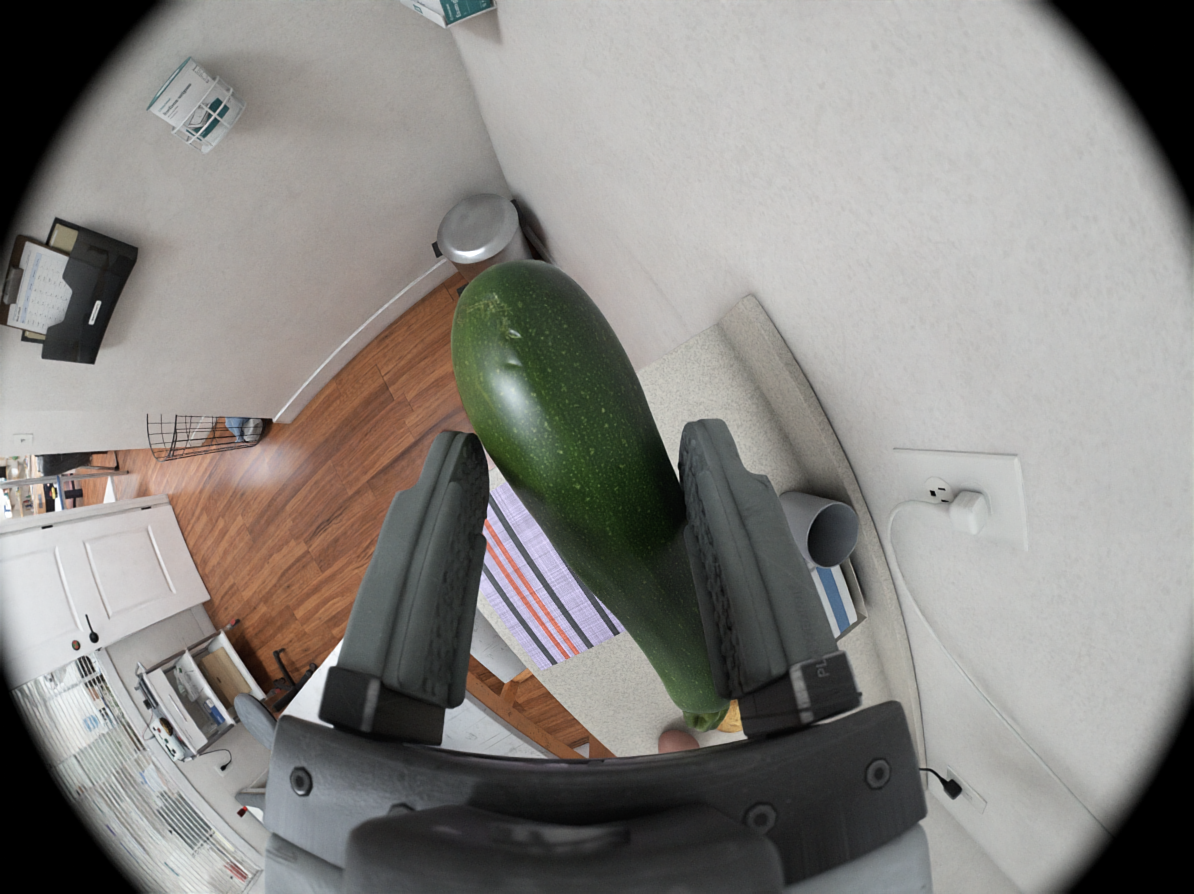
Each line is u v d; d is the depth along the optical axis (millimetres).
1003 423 126
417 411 1246
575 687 412
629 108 249
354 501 1262
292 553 1271
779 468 399
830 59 82
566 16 175
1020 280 77
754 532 66
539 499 91
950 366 151
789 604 54
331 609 1287
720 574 73
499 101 469
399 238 869
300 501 1259
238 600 1285
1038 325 78
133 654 587
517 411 81
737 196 238
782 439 397
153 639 783
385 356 1233
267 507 1259
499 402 81
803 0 58
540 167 583
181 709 605
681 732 396
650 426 97
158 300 340
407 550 64
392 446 1252
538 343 78
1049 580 106
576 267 917
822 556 337
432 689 56
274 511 1260
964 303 119
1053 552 102
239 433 1107
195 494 1249
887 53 56
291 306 765
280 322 777
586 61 225
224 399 791
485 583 401
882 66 64
